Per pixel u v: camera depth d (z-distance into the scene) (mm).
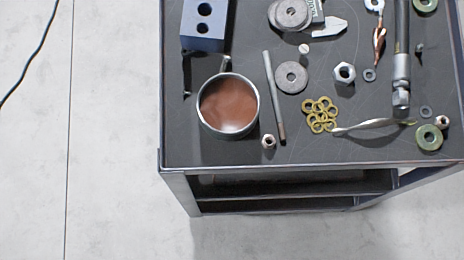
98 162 1629
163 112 783
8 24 1729
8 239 1569
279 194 1090
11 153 1629
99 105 1672
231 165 773
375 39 811
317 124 789
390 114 797
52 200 1598
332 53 818
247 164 774
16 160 1624
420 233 1601
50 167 1622
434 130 786
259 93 800
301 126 789
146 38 1728
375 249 1587
